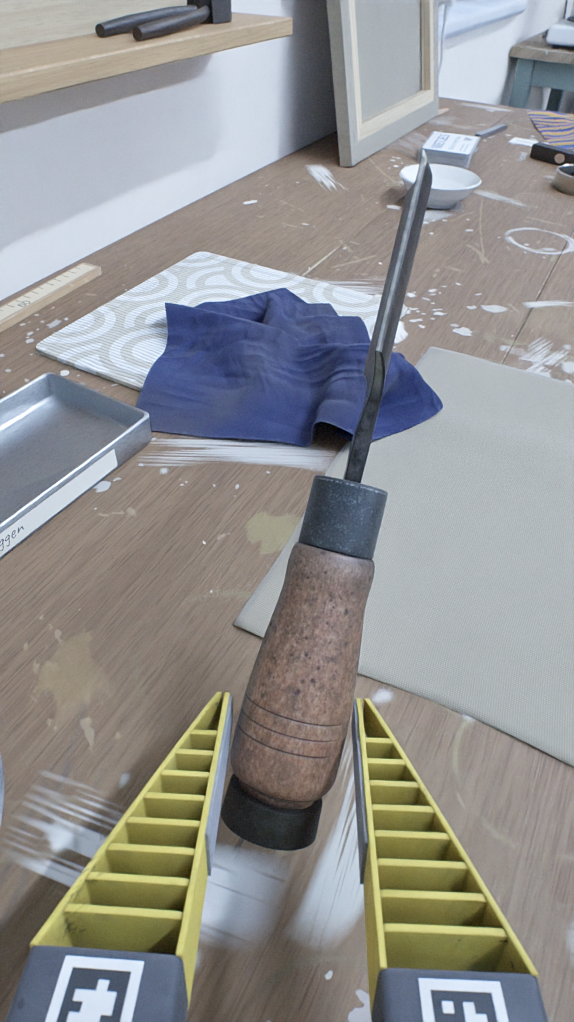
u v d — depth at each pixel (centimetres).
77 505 38.2
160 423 44.1
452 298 60.1
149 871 17.3
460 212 77.7
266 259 65.4
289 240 69.3
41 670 30.0
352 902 23.3
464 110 119.9
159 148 69.8
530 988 13.8
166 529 37.0
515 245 70.4
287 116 91.2
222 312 54.6
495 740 28.1
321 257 66.2
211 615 32.7
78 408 44.9
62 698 29.0
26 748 27.2
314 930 22.6
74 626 31.9
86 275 59.9
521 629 32.4
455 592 34.1
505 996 13.7
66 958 14.3
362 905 23.3
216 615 32.7
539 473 41.4
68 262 63.9
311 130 98.9
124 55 48.0
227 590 33.9
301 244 68.6
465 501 39.4
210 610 32.9
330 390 42.7
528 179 88.8
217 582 34.3
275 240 69.2
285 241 69.1
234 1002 21.0
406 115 102.4
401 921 16.3
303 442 42.9
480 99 180.4
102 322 53.8
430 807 18.3
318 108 98.4
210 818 18.0
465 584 34.5
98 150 62.2
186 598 33.4
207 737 20.9
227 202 77.7
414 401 45.2
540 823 25.6
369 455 42.2
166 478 40.2
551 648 31.6
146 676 30.0
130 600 33.2
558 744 27.9
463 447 43.2
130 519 37.5
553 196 83.7
